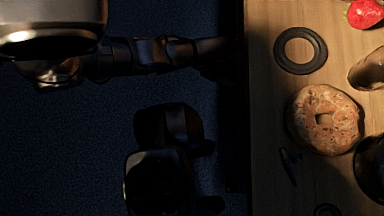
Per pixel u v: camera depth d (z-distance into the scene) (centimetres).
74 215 120.6
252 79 40.3
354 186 36.2
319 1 42.4
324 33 41.2
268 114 39.0
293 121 35.9
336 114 36.3
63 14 15.2
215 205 115.3
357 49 40.3
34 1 14.8
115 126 128.5
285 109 38.1
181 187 45.1
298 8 42.4
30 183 125.0
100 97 132.1
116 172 123.7
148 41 43.5
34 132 130.3
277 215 35.9
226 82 55.9
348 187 36.2
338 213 35.0
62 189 123.5
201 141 66.2
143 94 131.1
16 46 17.3
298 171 37.0
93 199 121.6
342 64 39.9
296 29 40.9
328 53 40.4
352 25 39.3
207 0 140.3
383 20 41.1
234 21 136.7
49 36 15.7
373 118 38.0
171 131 54.9
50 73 33.1
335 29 41.2
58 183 124.2
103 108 130.8
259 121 38.8
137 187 39.0
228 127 125.1
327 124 38.2
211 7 139.2
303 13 42.1
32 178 125.4
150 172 42.5
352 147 37.3
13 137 130.3
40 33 15.6
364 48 40.3
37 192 123.8
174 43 46.5
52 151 127.6
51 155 127.3
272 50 41.1
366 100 38.6
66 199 122.4
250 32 42.0
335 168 36.8
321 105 36.4
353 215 35.4
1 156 128.6
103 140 127.3
